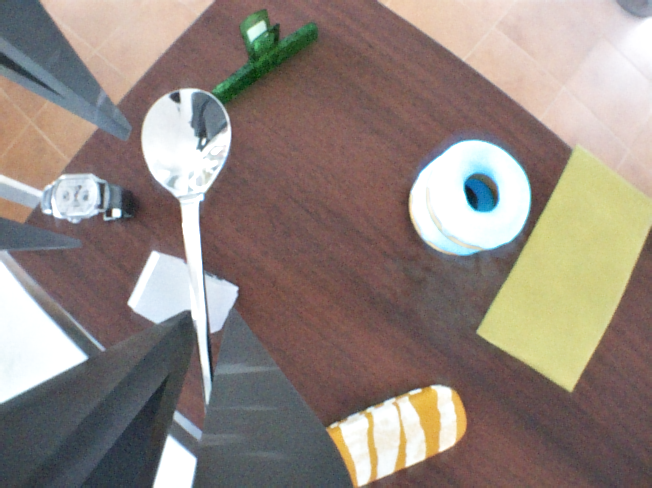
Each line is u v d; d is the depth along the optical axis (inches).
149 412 3.30
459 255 16.11
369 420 14.23
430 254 16.09
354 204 16.22
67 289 15.62
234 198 16.14
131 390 2.87
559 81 52.84
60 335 16.68
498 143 16.63
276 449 2.04
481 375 15.65
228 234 15.99
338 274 15.93
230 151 16.33
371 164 16.40
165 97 4.93
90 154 16.20
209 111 5.00
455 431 14.27
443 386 15.00
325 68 16.78
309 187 16.25
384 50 16.93
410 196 15.78
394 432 14.08
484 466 15.27
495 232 13.26
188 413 15.26
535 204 16.40
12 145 50.20
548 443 15.41
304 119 16.53
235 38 16.85
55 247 3.56
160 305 11.56
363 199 16.25
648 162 52.04
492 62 52.81
